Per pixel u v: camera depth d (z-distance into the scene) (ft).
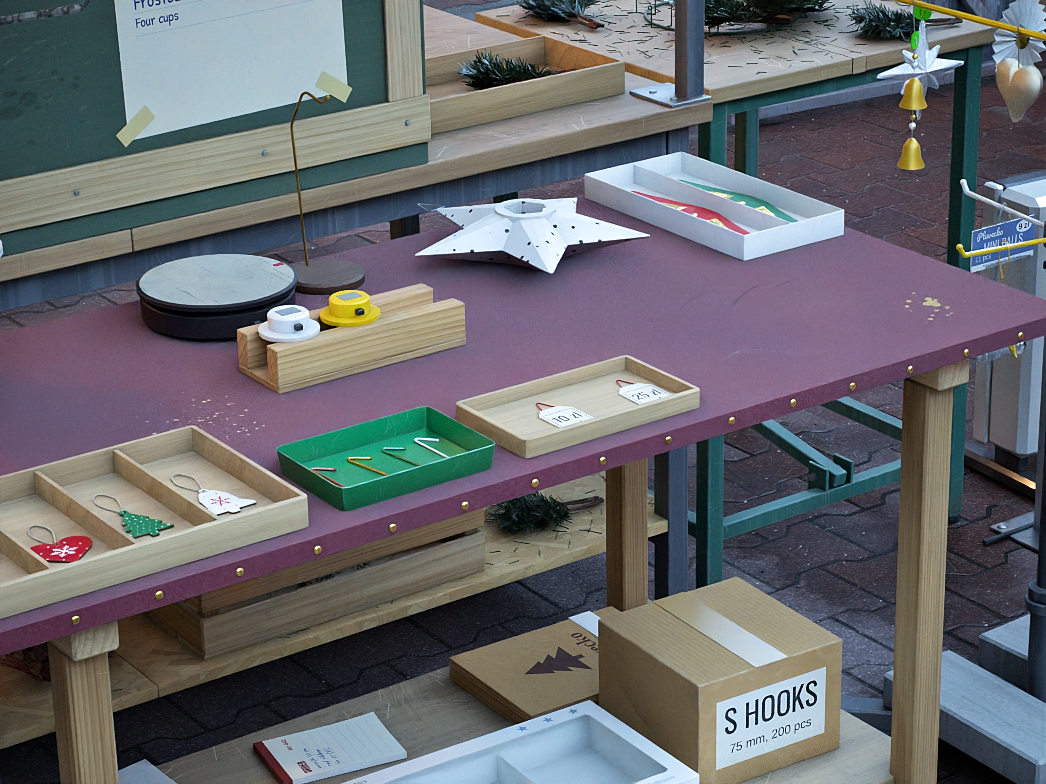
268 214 10.725
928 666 9.717
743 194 10.506
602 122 11.618
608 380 8.746
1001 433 14.289
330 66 10.687
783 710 9.916
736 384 8.746
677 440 8.424
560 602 13.211
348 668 12.606
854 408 14.408
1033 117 20.982
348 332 8.833
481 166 11.274
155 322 9.235
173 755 11.874
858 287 9.593
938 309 9.366
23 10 9.841
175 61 10.271
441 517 7.956
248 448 8.327
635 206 10.358
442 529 11.930
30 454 8.316
